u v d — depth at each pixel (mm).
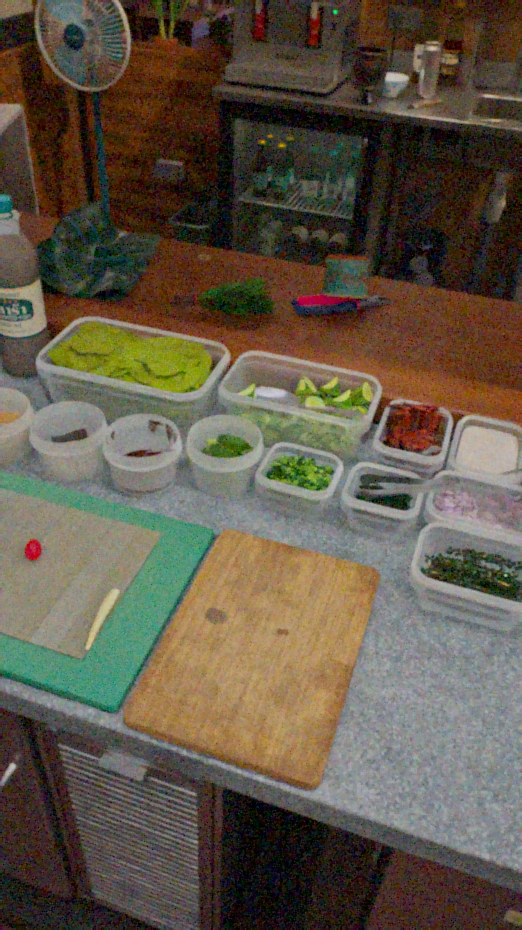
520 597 875
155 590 874
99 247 1465
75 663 792
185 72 3217
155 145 3455
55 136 3412
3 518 953
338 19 2584
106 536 936
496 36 2774
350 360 1207
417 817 692
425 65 2620
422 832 682
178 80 3247
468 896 823
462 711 781
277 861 1444
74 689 768
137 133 3450
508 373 1196
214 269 1447
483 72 2842
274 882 1415
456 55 2753
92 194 3701
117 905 1246
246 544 934
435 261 3216
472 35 2797
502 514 928
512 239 3184
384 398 1139
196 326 1272
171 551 924
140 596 867
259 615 848
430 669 819
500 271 3280
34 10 3171
